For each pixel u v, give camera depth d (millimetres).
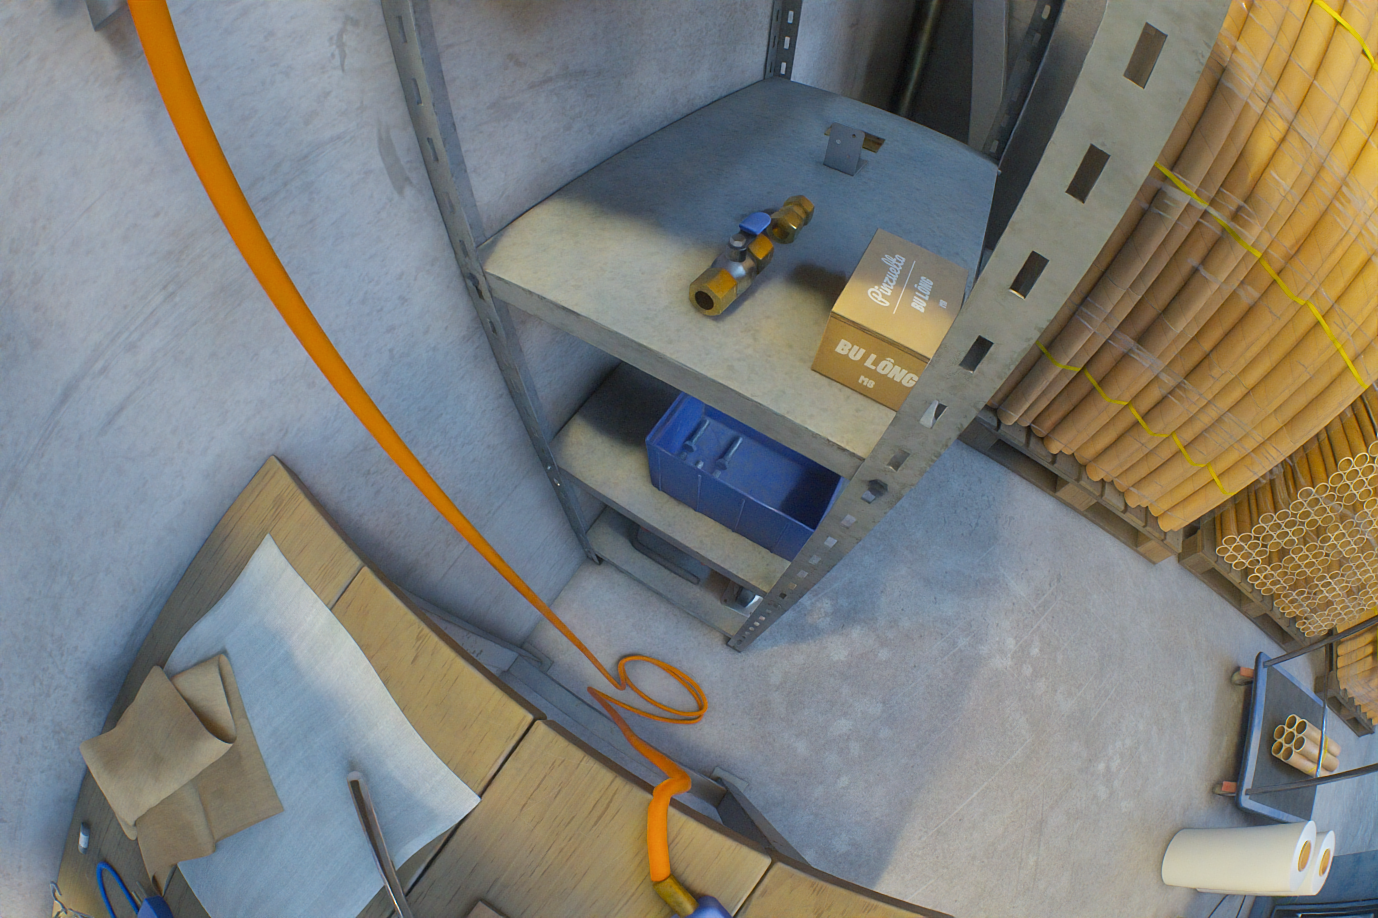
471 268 394
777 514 545
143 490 195
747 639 890
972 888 722
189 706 183
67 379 119
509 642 949
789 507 677
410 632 246
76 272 105
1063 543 1189
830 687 1002
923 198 492
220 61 125
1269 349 567
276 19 137
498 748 219
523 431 647
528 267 390
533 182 426
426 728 219
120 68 70
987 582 1131
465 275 410
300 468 336
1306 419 534
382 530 470
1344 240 277
